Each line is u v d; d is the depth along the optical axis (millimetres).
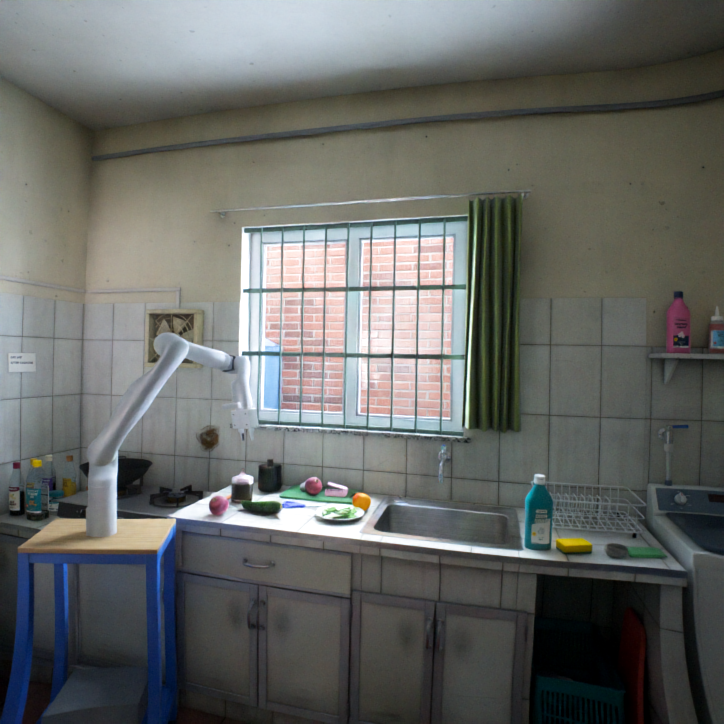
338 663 1765
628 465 2043
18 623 1525
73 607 2053
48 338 2535
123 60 2091
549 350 2133
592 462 2081
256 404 2609
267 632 1839
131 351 2689
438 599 1692
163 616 1962
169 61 2110
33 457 2449
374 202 2353
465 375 2211
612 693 1579
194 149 2614
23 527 2128
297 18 1826
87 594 2063
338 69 2179
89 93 2365
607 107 2049
